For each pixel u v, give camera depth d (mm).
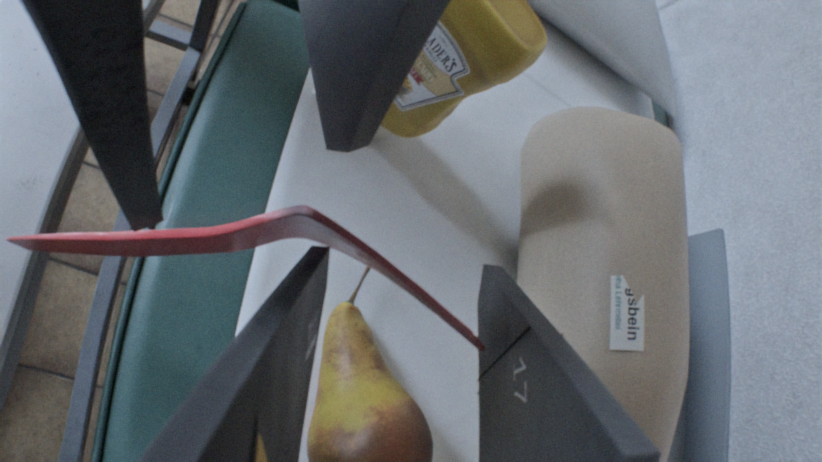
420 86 249
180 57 893
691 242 547
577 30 466
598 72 541
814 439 369
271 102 282
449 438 297
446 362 310
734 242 523
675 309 255
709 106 607
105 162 58
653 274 257
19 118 171
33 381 607
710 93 609
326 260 100
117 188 64
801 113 469
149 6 228
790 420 391
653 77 521
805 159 454
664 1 731
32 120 175
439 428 294
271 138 277
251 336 53
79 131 191
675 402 245
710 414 445
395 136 330
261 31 289
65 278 680
